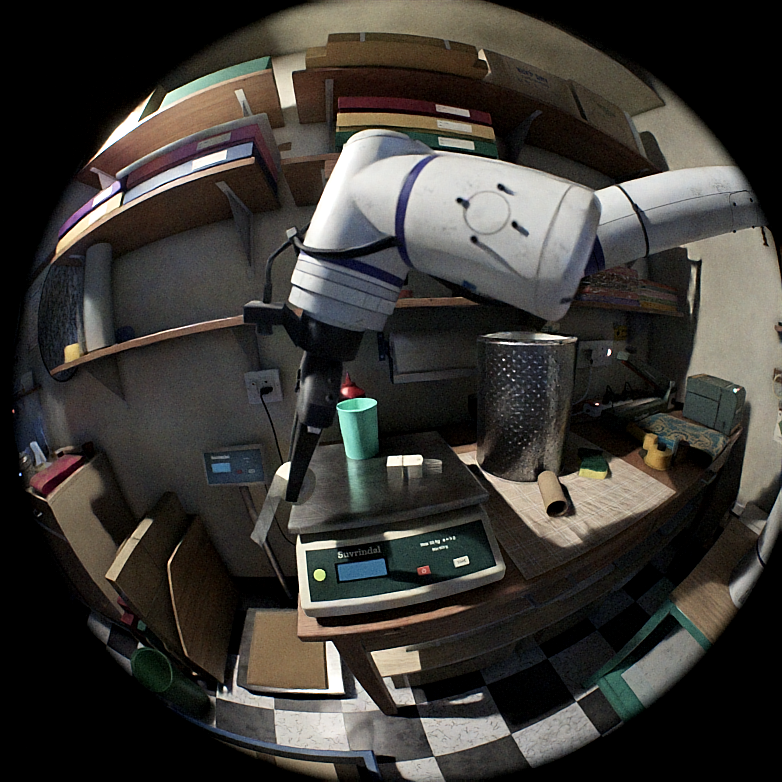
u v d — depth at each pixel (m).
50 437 0.567
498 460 0.595
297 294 0.217
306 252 0.198
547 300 0.155
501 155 0.781
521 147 0.709
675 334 0.972
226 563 0.933
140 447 0.746
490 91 0.497
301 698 0.527
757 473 0.477
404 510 0.365
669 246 0.190
